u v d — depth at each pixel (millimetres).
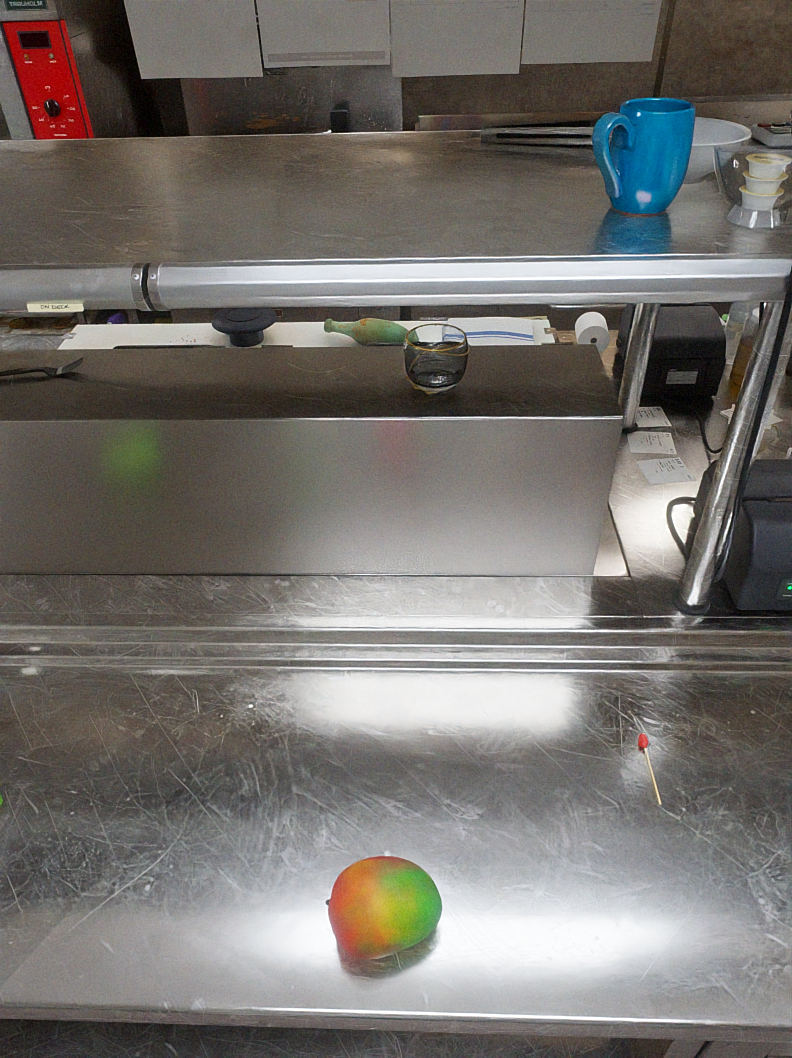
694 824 928
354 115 3198
